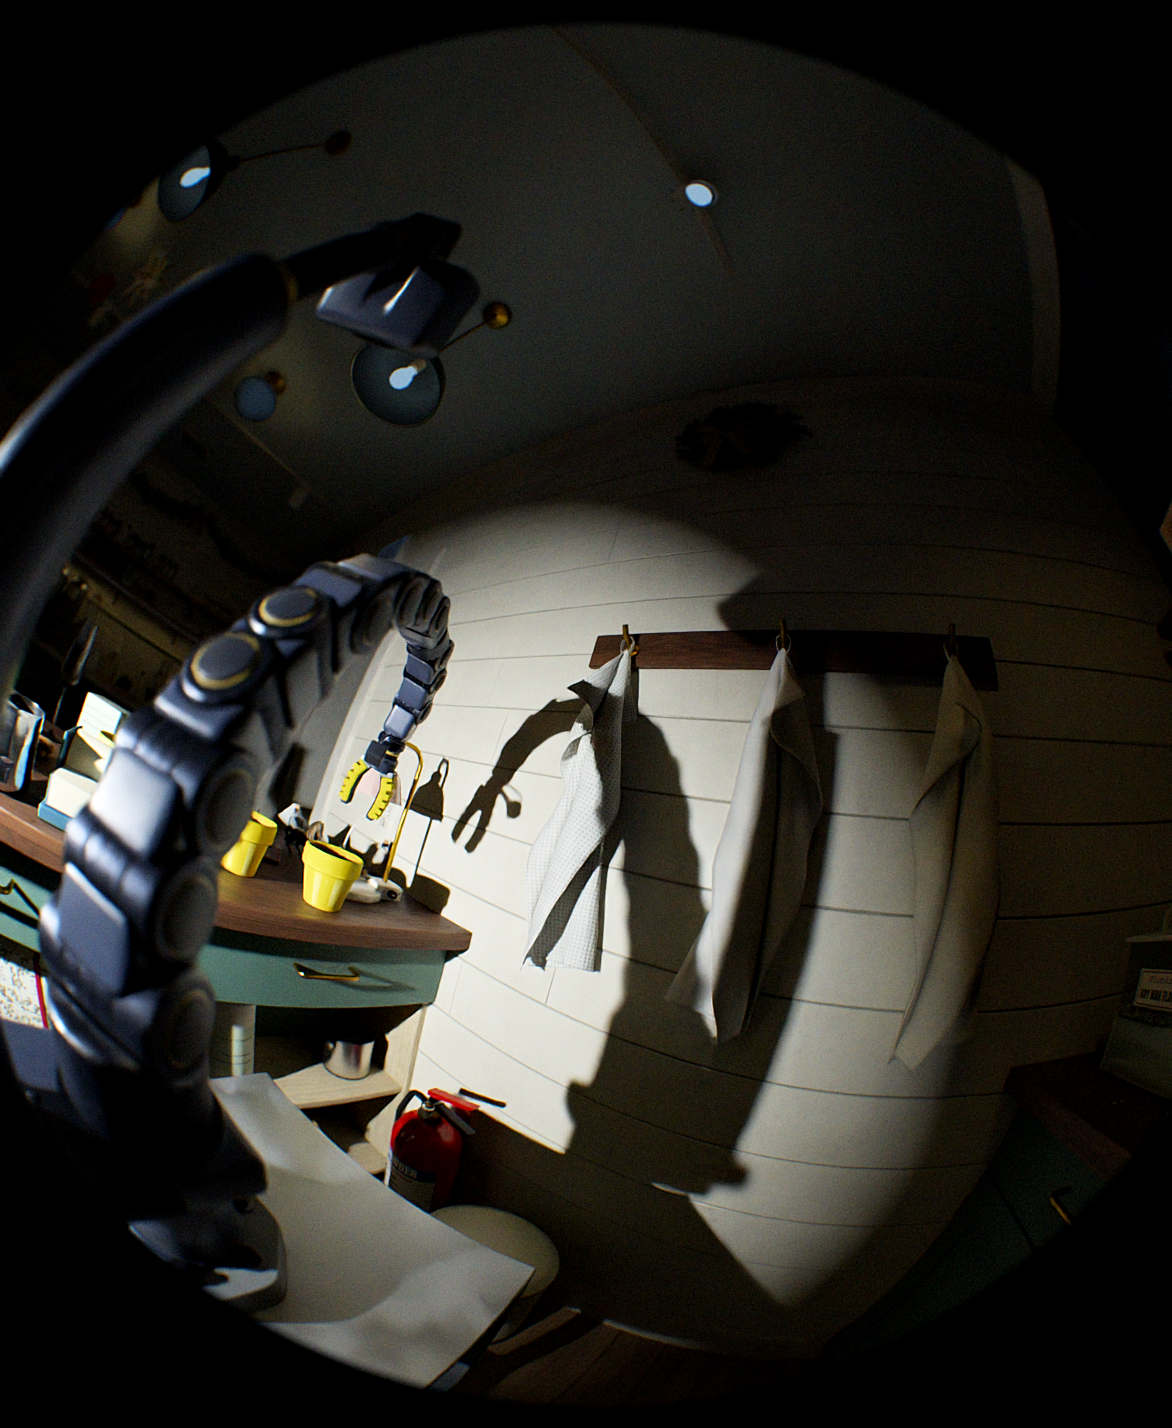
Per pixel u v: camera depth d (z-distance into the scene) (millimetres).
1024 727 395
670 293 777
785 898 447
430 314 146
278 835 781
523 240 633
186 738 114
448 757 961
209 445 1465
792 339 805
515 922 681
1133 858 186
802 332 767
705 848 593
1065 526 406
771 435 898
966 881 325
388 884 731
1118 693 280
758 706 567
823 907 473
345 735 1260
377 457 1685
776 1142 314
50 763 196
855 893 456
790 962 456
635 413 1270
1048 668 390
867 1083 308
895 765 499
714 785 631
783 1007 429
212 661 133
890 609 594
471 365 1155
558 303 875
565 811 669
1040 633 413
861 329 661
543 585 1077
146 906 71
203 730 120
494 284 805
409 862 876
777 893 457
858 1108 291
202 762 112
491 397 1306
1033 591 438
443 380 725
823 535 726
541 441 1504
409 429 1499
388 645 1362
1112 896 195
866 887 452
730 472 947
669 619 820
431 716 1063
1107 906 196
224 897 327
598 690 694
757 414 928
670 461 1093
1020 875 324
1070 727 339
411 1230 109
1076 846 276
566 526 1168
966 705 374
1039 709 385
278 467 1747
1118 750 261
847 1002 389
